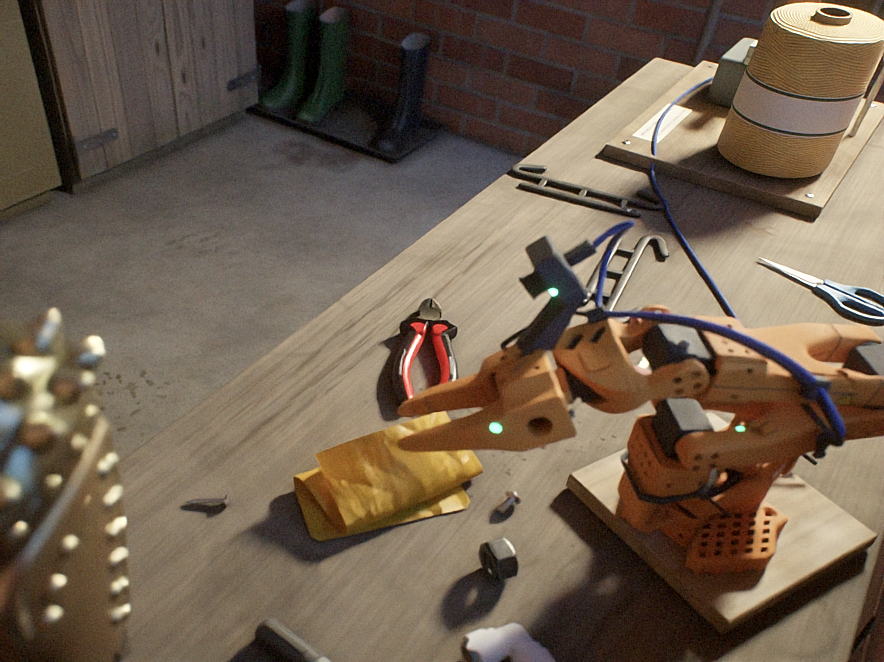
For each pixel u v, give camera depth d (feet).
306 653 1.815
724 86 4.100
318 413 2.428
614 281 3.073
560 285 1.665
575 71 9.087
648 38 8.547
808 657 1.987
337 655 1.874
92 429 0.965
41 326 0.965
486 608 1.994
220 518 2.122
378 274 2.977
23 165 7.684
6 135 7.429
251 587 1.982
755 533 2.100
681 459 1.812
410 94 9.651
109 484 1.077
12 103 7.353
